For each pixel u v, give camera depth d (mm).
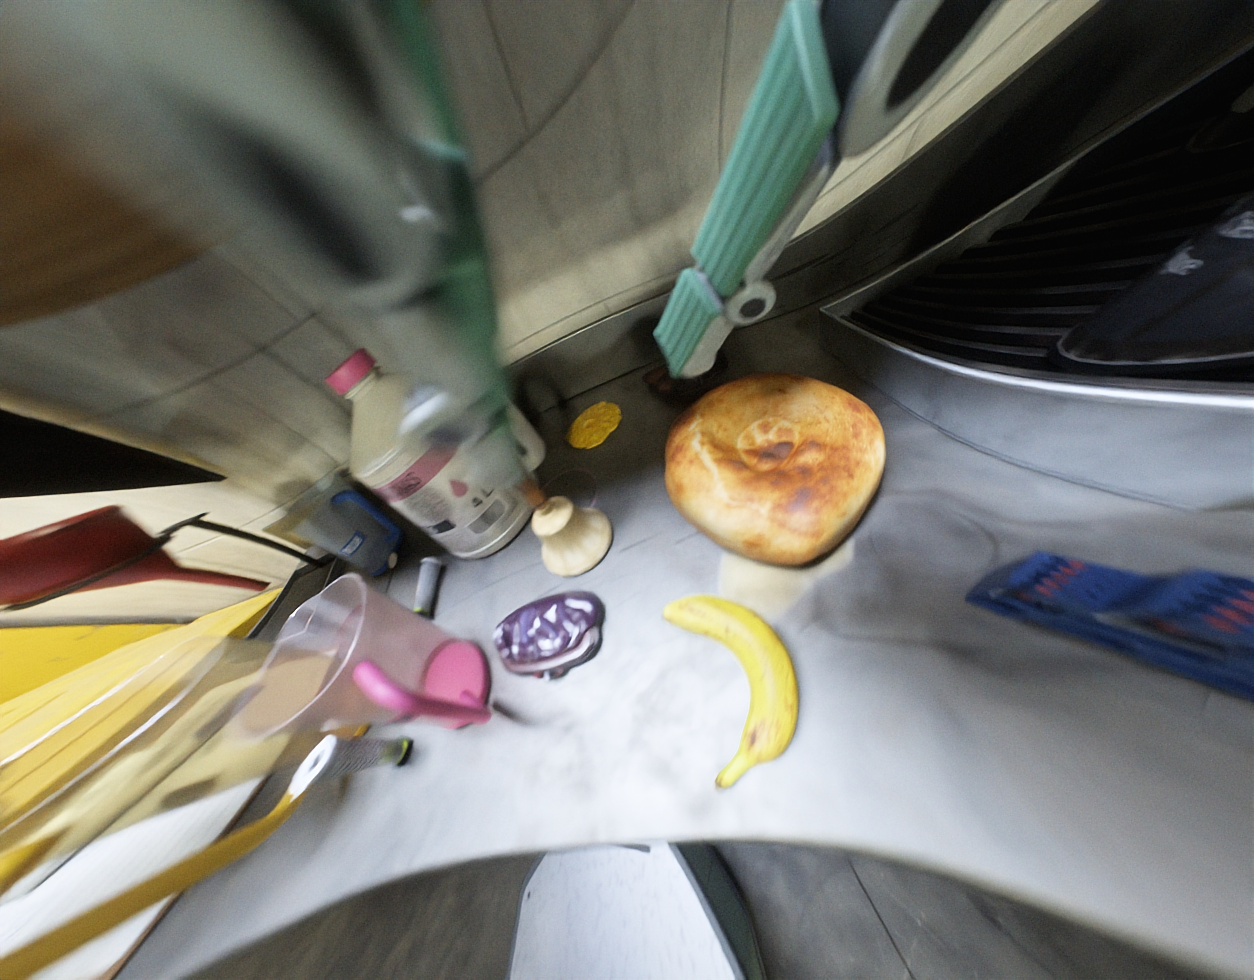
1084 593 165
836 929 670
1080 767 165
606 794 223
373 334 446
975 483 236
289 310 411
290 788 294
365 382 292
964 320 294
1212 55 390
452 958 895
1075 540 204
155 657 698
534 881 685
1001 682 180
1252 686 165
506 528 413
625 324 472
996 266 312
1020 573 173
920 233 413
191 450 556
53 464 495
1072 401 207
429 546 501
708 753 214
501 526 407
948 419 258
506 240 385
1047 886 155
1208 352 205
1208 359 206
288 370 465
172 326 427
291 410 513
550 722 277
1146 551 196
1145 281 213
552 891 665
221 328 426
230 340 435
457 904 939
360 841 282
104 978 324
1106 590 164
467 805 257
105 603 878
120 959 327
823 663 216
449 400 52
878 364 304
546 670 296
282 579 900
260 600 743
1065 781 164
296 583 658
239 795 371
